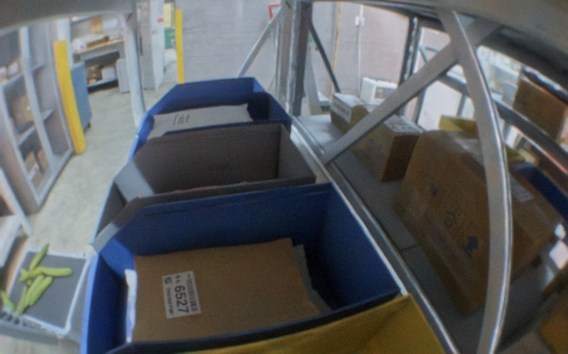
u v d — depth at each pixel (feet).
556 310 0.533
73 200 4.656
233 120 1.638
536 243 0.676
